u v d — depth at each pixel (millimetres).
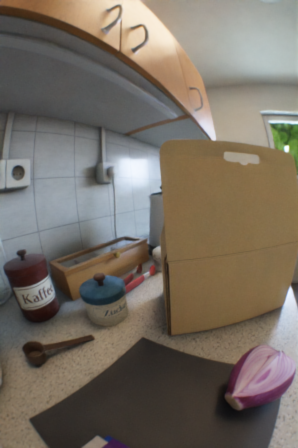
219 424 56
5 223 297
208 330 214
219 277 196
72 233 490
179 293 200
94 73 221
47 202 409
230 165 180
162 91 353
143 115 498
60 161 431
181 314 207
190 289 199
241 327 201
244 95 1335
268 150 174
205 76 1277
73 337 205
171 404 94
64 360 152
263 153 175
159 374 140
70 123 433
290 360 74
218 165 180
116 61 204
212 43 700
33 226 373
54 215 432
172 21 486
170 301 202
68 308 286
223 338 189
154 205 566
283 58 547
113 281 281
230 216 185
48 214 414
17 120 272
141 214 806
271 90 1102
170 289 199
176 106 439
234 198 183
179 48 467
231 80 1259
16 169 294
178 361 159
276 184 181
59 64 164
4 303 244
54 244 433
